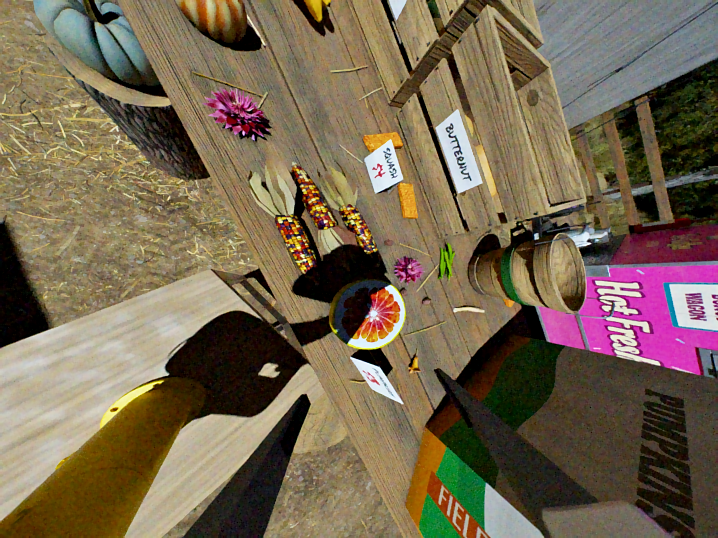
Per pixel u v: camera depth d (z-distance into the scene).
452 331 0.492
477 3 0.296
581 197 0.450
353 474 1.230
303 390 0.404
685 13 1.760
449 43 0.349
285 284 0.300
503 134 0.314
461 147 0.370
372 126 0.429
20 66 0.744
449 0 0.299
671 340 1.567
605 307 1.797
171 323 0.314
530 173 0.307
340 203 0.340
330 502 1.142
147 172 0.894
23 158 0.724
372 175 0.403
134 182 0.869
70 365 0.259
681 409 0.321
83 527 0.134
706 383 0.350
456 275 0.526
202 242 0.969
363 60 0.437
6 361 0.236
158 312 0.308
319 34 0.384
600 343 1.940
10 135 0.715
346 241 0.313
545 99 0.434
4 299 0.672
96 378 0.269
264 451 0.078
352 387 0.338
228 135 0.283
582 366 0.449
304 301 0.312
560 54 1.852
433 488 0.343
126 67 0.492
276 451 0.081
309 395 0.409
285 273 0.302
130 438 0.203
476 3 0.296
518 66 0.387
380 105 0.449
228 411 0.338
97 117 0.832
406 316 0.419
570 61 1.986
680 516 0.224
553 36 1.632
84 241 0.777
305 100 0.352
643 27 1.794
